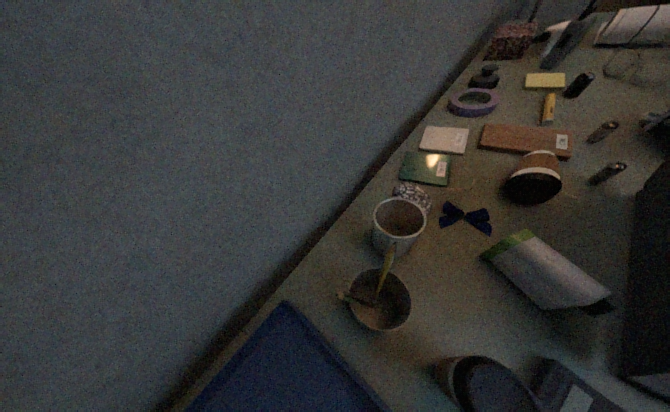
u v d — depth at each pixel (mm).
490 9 650
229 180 227
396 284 267
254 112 208
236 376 312
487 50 604
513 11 960
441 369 223
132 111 138
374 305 317
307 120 271
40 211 128
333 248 399
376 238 331
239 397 294
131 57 124
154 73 136
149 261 203
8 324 143
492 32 839
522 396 160
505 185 347
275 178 282
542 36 530
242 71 178
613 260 264
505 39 564
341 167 413
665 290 188
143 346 254
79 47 108
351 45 261
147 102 141
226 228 260
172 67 142
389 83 387
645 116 333
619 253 266
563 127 405
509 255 266
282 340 324
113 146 139
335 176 413
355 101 332
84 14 104
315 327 317
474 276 302
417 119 641
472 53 757
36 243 134
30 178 118
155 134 154
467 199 377
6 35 91
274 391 287
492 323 264
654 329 184
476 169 408
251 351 325
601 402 194
